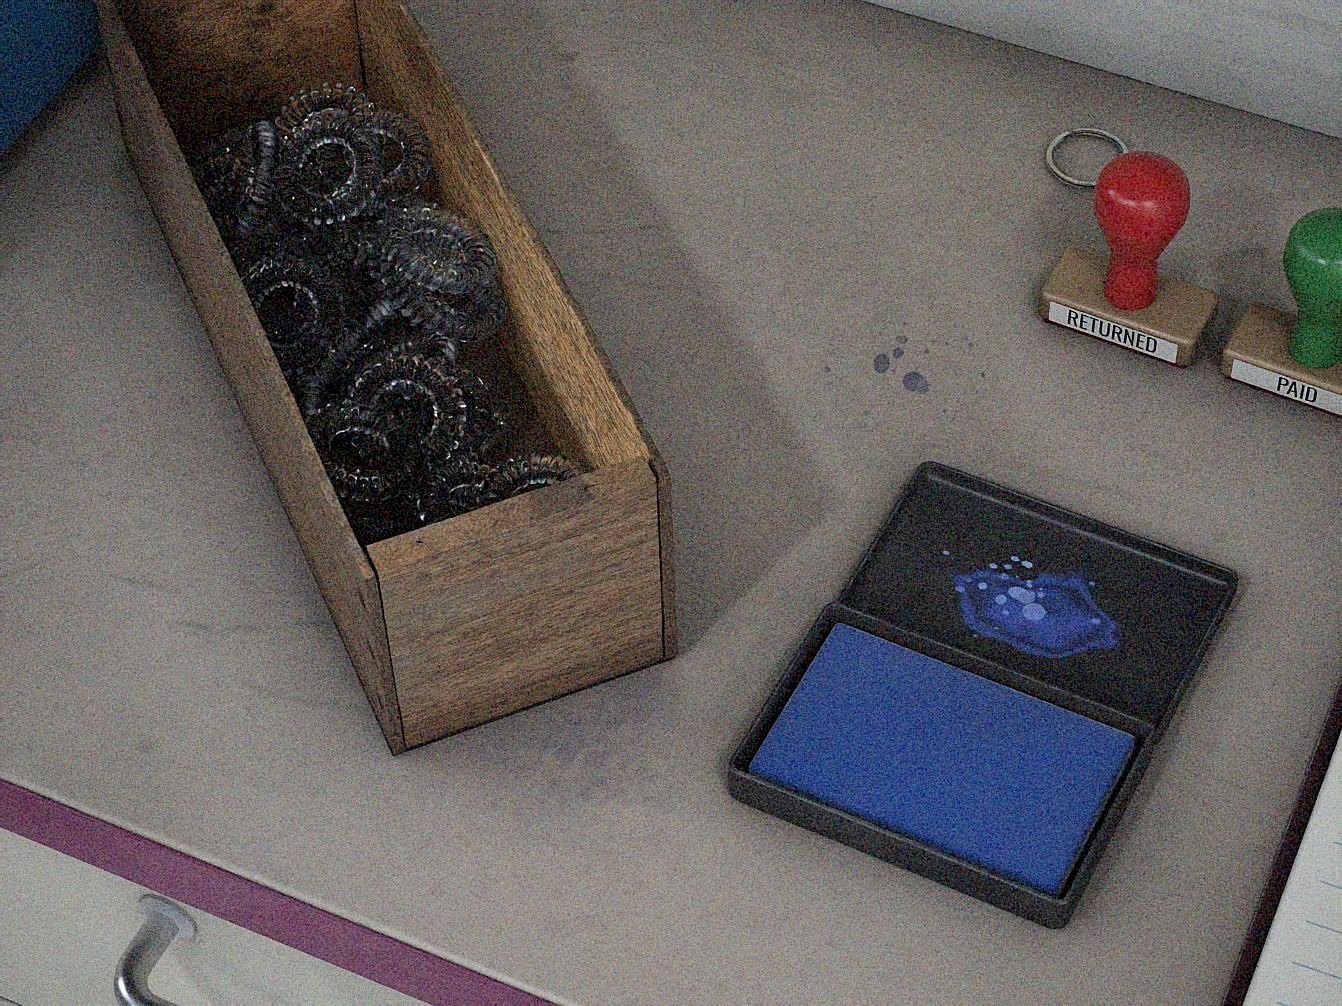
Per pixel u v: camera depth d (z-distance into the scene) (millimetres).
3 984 1105
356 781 930
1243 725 936
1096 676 946
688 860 909
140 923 1015
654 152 1107
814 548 985
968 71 1132
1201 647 945
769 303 1057
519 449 1011
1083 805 901
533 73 1137
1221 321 1046
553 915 897
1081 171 1096
